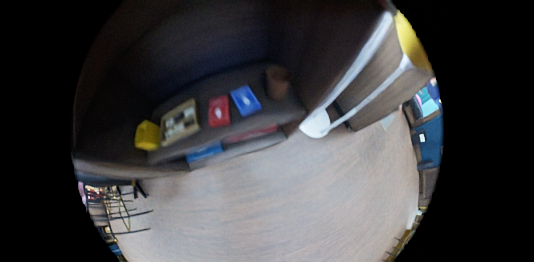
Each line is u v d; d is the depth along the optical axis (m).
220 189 0.563
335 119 0.697
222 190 0.561
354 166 0.548
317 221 0.443
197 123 0.261
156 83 0.269
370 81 0.316
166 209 0.481
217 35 0.229
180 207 0.502
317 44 0.136
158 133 0.270
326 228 0.408
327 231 0.395
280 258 0.347
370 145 0.587
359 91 0.428
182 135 0.261
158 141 0.264
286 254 0.359
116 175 0.150
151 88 0.271
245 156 0.635
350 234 0.330
